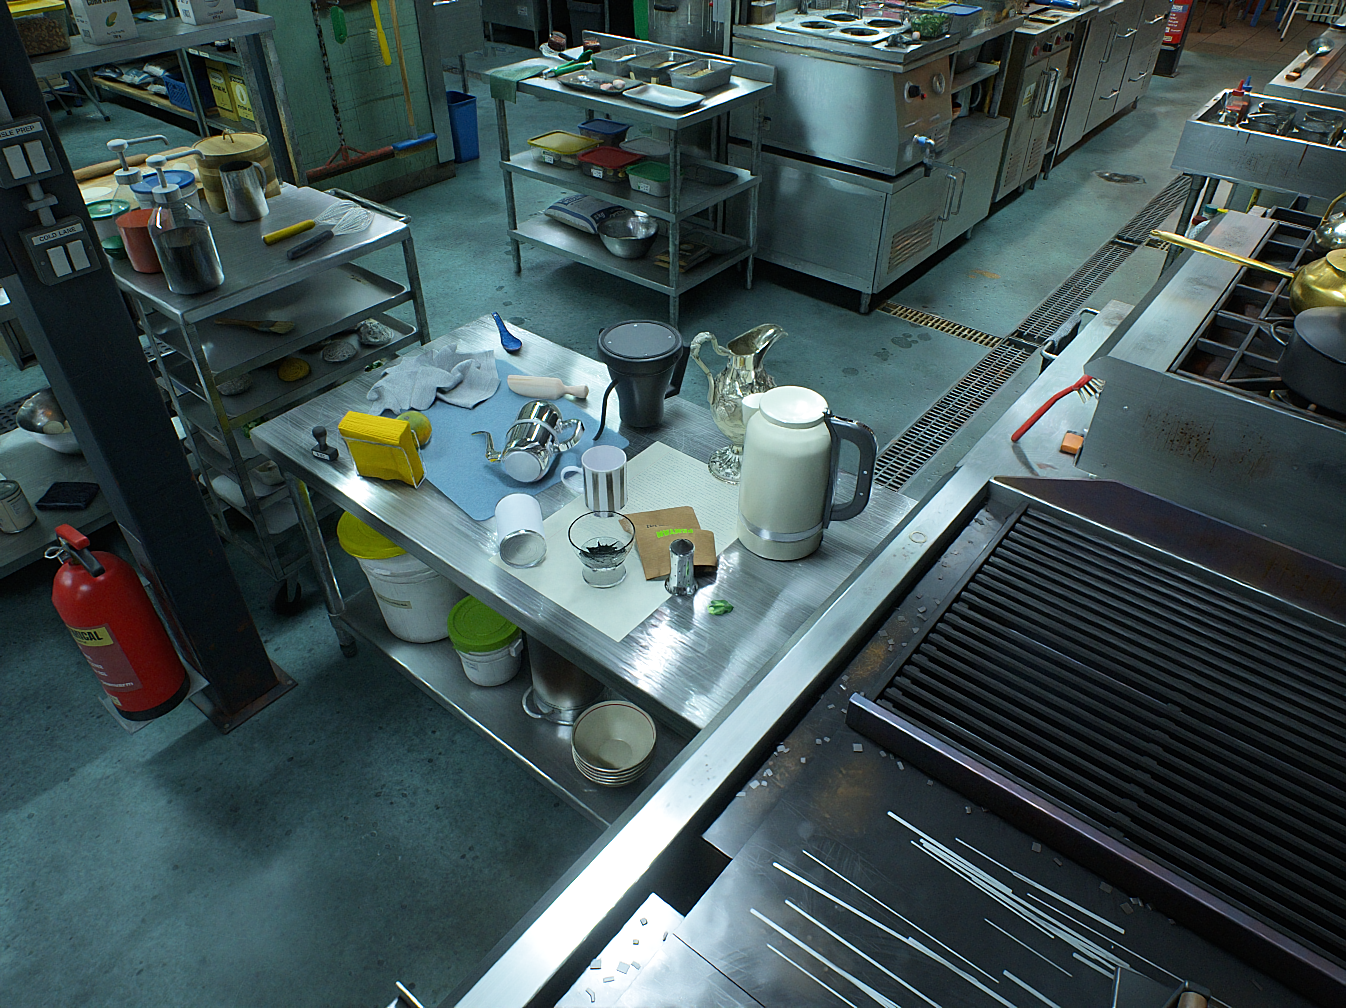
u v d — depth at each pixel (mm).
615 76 3425
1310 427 1468
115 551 2626
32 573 2552
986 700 1089
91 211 2180
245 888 1828
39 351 1590
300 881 1840
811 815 964
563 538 1613
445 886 1834
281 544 2651
